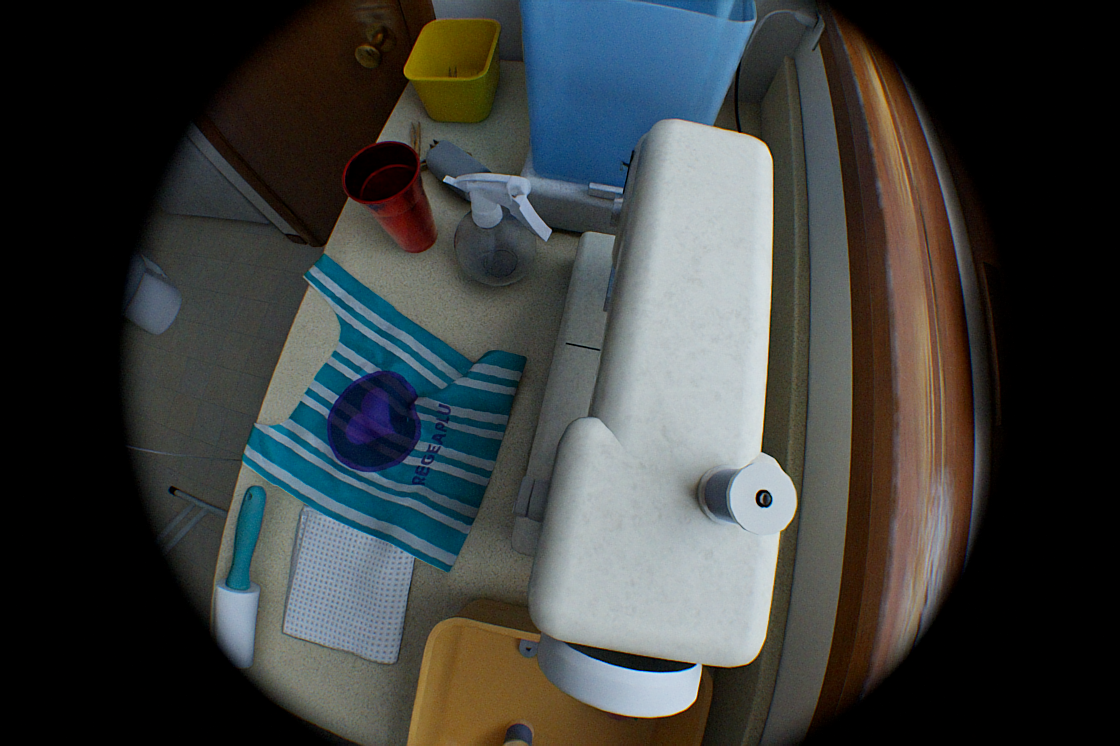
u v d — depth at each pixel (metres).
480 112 0.580
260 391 1.396
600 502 0.193
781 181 0.498
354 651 0.389
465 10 0.584
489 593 0.419
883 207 0.260
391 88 0.767
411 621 0.408
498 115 0.607
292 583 0.408
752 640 0.176
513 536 0.372
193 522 1.173
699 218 0.240
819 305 0.396
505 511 0.444
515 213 0.390
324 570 0.414
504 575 0.425
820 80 0.448
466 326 0.505
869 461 0.263
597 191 0.447
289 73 0.742
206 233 1.594
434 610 0.412
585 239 0.459
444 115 0.584
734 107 0.572
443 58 0.608
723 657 0.175
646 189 0.251
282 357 0.490
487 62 0.522
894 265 0.246
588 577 0.183
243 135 0.958
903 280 0.243
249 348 1.443
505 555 0.430
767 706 0.303
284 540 0.428
